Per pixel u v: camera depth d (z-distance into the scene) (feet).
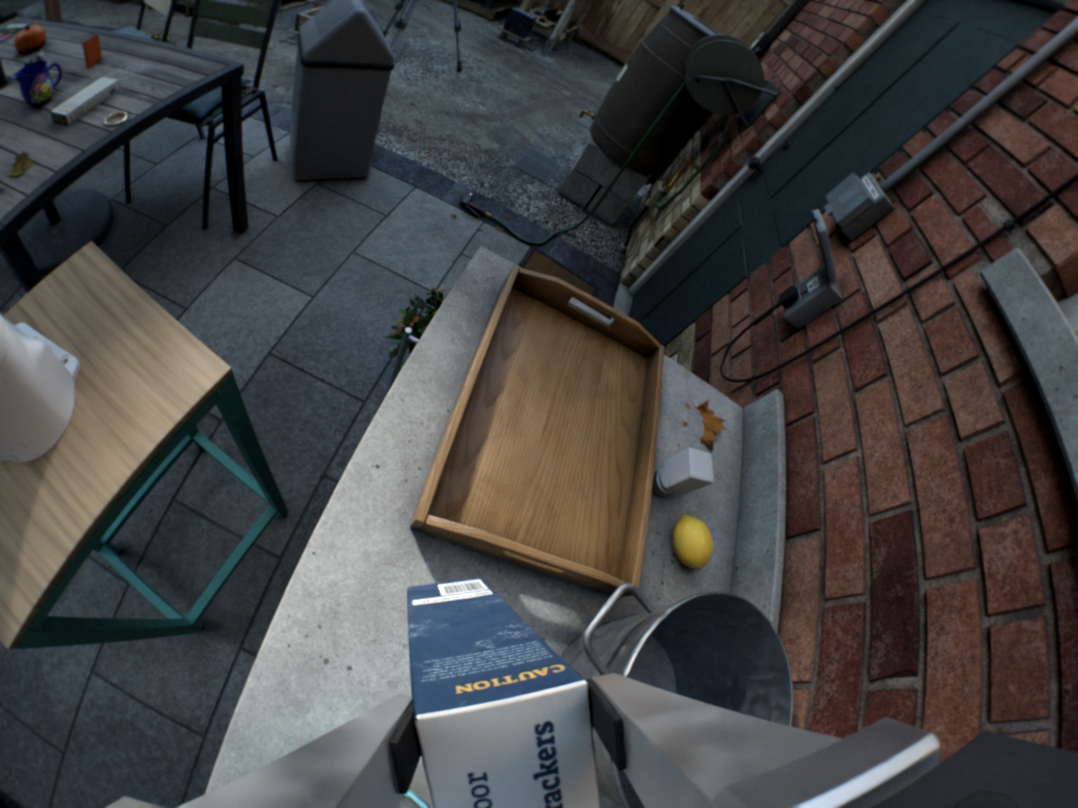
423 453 1.722
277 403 4.396
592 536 1.860
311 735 1.173
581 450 2.003
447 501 1.659
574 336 2.257
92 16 4.895
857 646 1.371
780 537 1.989
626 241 7.770
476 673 0.398
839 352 2.163
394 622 1.439
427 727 0.314
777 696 1.342
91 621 1.488
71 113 1.890
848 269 2.290
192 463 3.783
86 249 1.448
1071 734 0.478
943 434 1.372
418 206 6.318
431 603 0.696
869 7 2.669
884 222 2.068
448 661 0.435
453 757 0.315
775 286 3.037
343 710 1.251
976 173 1.402
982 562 1.041
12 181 1.615
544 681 0.366
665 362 2.536
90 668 2.617
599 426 2.099
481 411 1.866
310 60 3.841
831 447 1.981
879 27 2.711
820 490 1.962
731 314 3.551
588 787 0.341
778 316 2.865
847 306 2.211
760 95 4.434
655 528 2.051
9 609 0.891
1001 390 1.164
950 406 1.395
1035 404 0.987
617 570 1.847
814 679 1.490
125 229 4.153
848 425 1.924
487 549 1.577
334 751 0.226
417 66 8.209
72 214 3.616
